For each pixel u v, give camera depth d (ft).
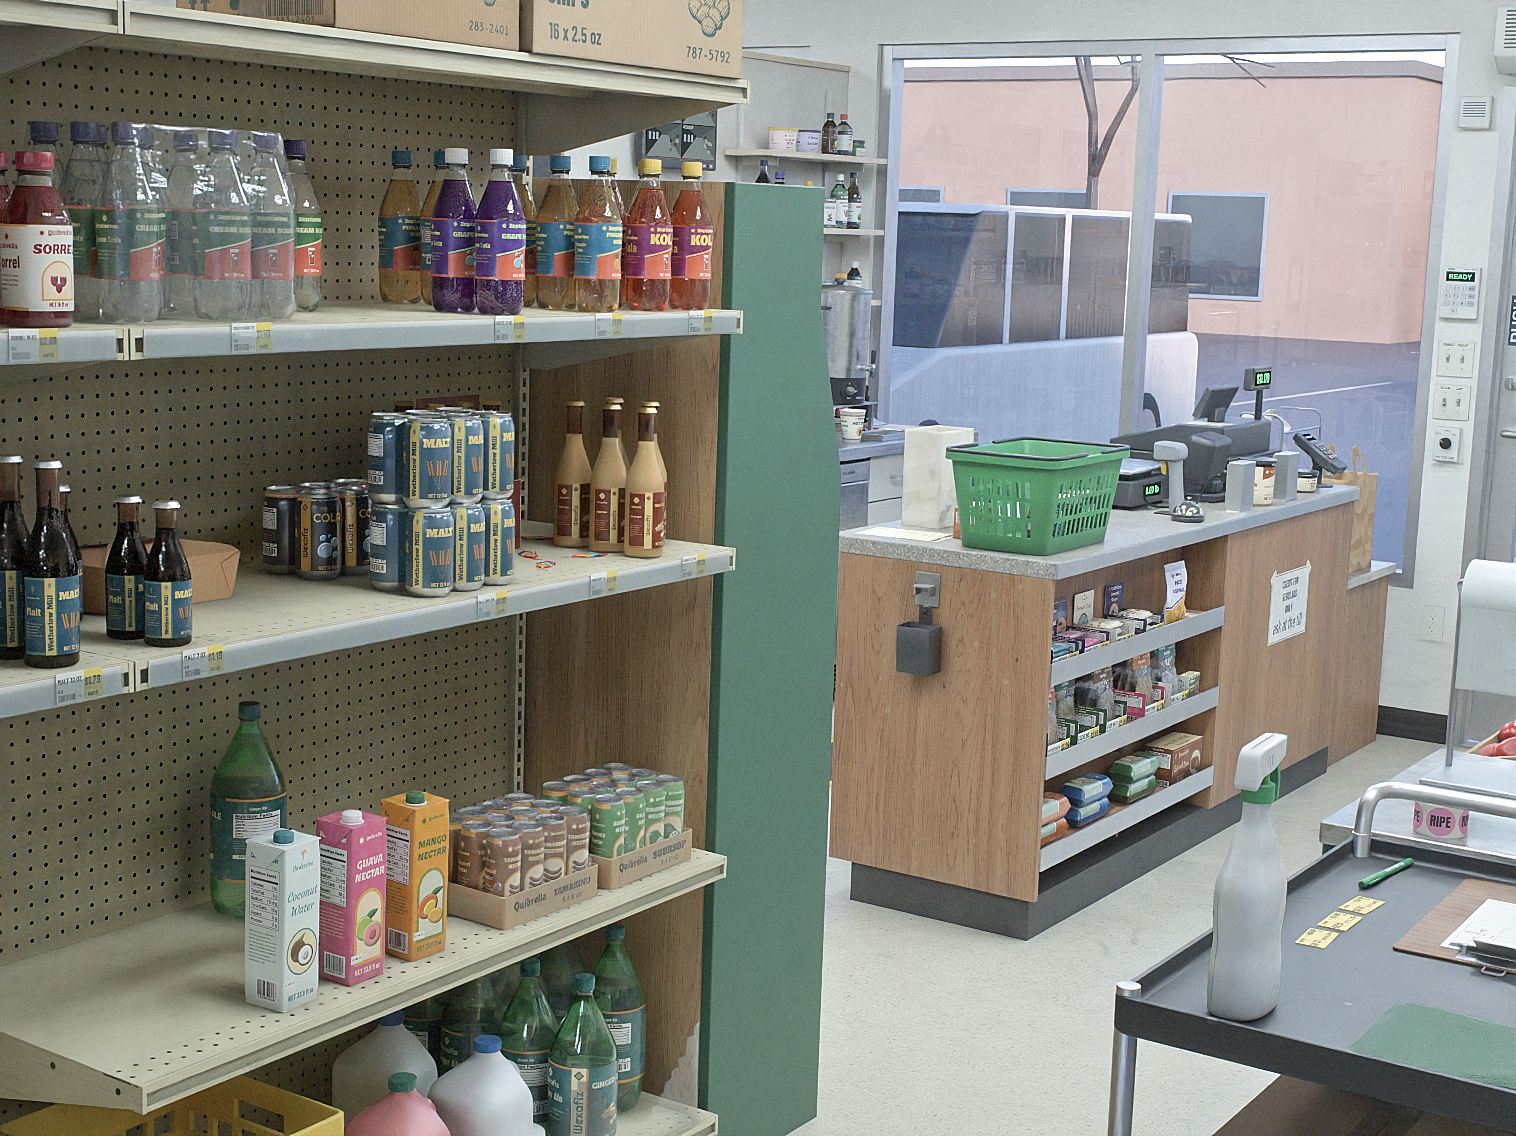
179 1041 8.857
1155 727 17.950
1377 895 8.667
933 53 26.006
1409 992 7.562
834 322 24.559
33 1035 8.844
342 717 11.254
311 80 10.546
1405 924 8.312
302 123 10.531
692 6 10.489
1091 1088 13.726
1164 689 18.129
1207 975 7.664
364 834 9.473
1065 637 16.776
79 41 7.861
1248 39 23.822
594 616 12.134
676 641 11.831
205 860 10.576
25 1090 8.825
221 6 8.922
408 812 9.762
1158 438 20.608
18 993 9.278
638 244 10.693
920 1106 13.356
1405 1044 7.014
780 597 12.098
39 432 9.465
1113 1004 15.229
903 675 16.809
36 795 9.685
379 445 9.659
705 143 23.907
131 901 10.217
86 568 8.972
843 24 26.554
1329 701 21.668
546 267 10.534
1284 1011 7.334
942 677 16.615
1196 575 19.050
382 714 11.505
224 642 8.532
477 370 11.809
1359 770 22.176
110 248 8.059
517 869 10.395
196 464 10.228
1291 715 20.769
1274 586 19.933
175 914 10.349
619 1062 11.797
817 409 12.186
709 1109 12.117
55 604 7.907
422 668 11.725
